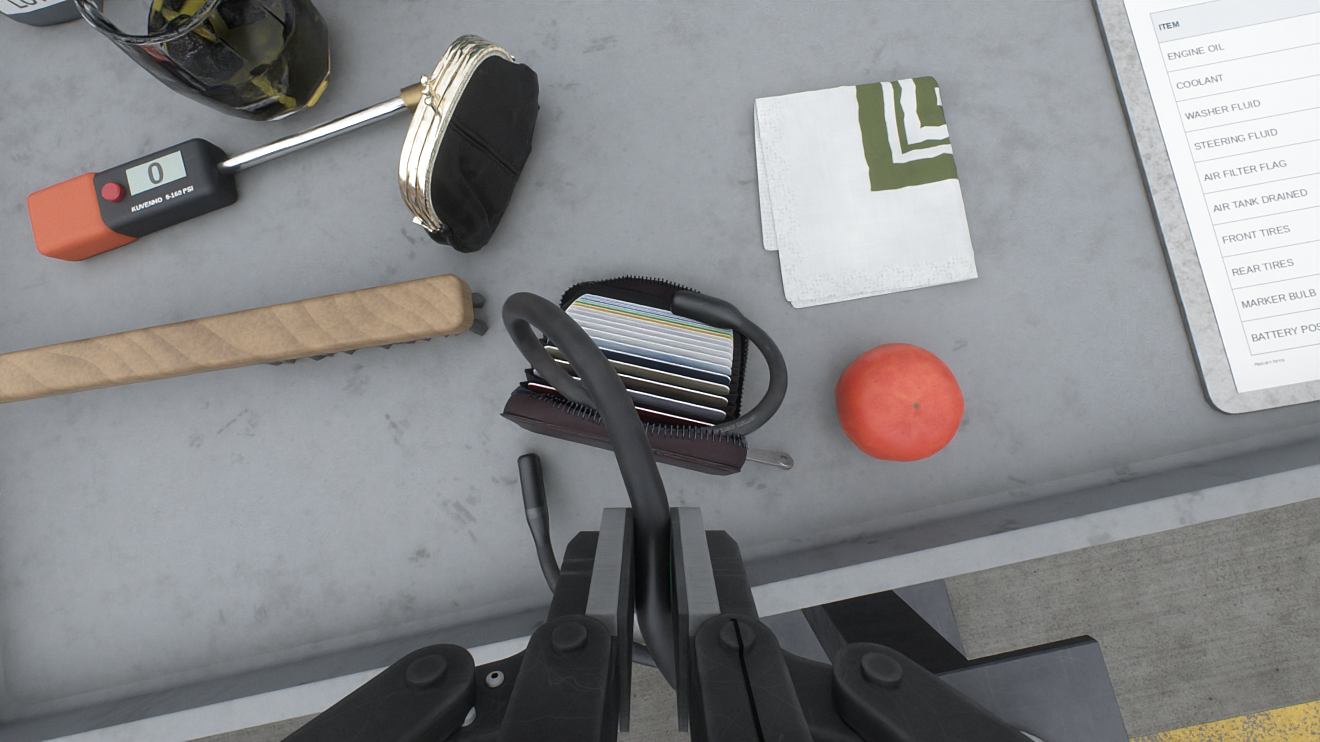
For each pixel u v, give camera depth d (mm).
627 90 319
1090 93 303
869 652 72
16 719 299
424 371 309
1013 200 300
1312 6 297
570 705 66
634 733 1033
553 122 319
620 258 309
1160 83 298
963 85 308
